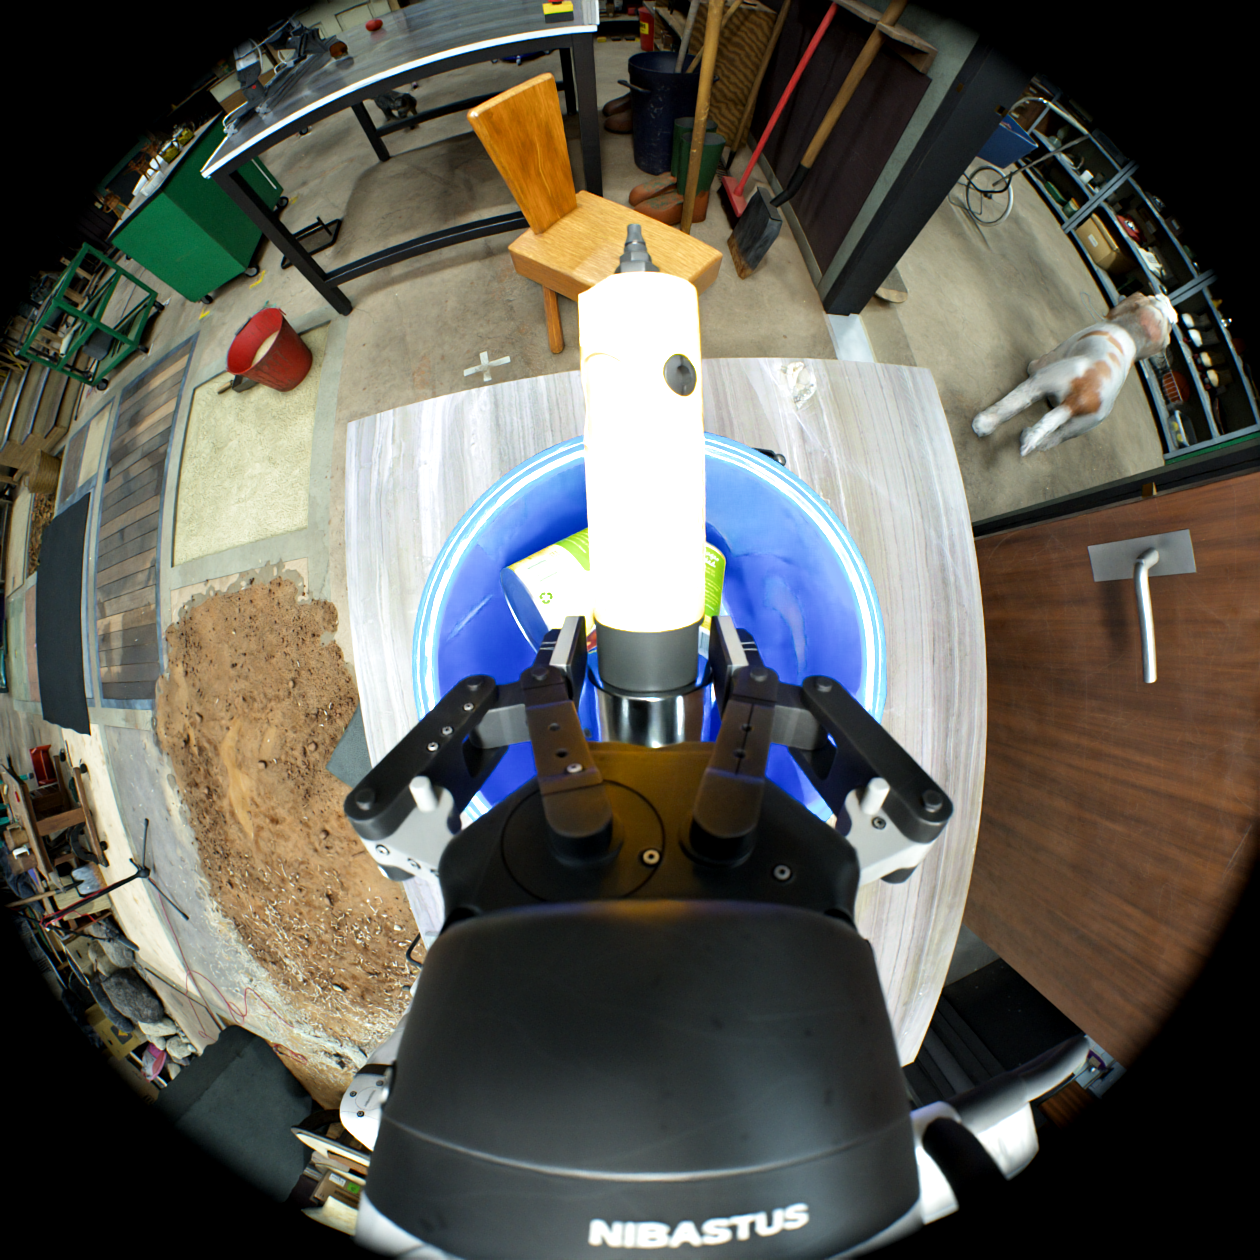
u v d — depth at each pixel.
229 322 1.321
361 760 1.262
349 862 1.253
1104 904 0.299
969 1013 0.998
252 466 1.319
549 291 1.008
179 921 1.276
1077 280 1.272
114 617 1.306
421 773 0.093
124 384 1.335
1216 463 0.189
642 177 1.302
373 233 1.315
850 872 0.068
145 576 1.304
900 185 0.644
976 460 1.267
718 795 0.078
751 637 0.156
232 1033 1.176
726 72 0.852
